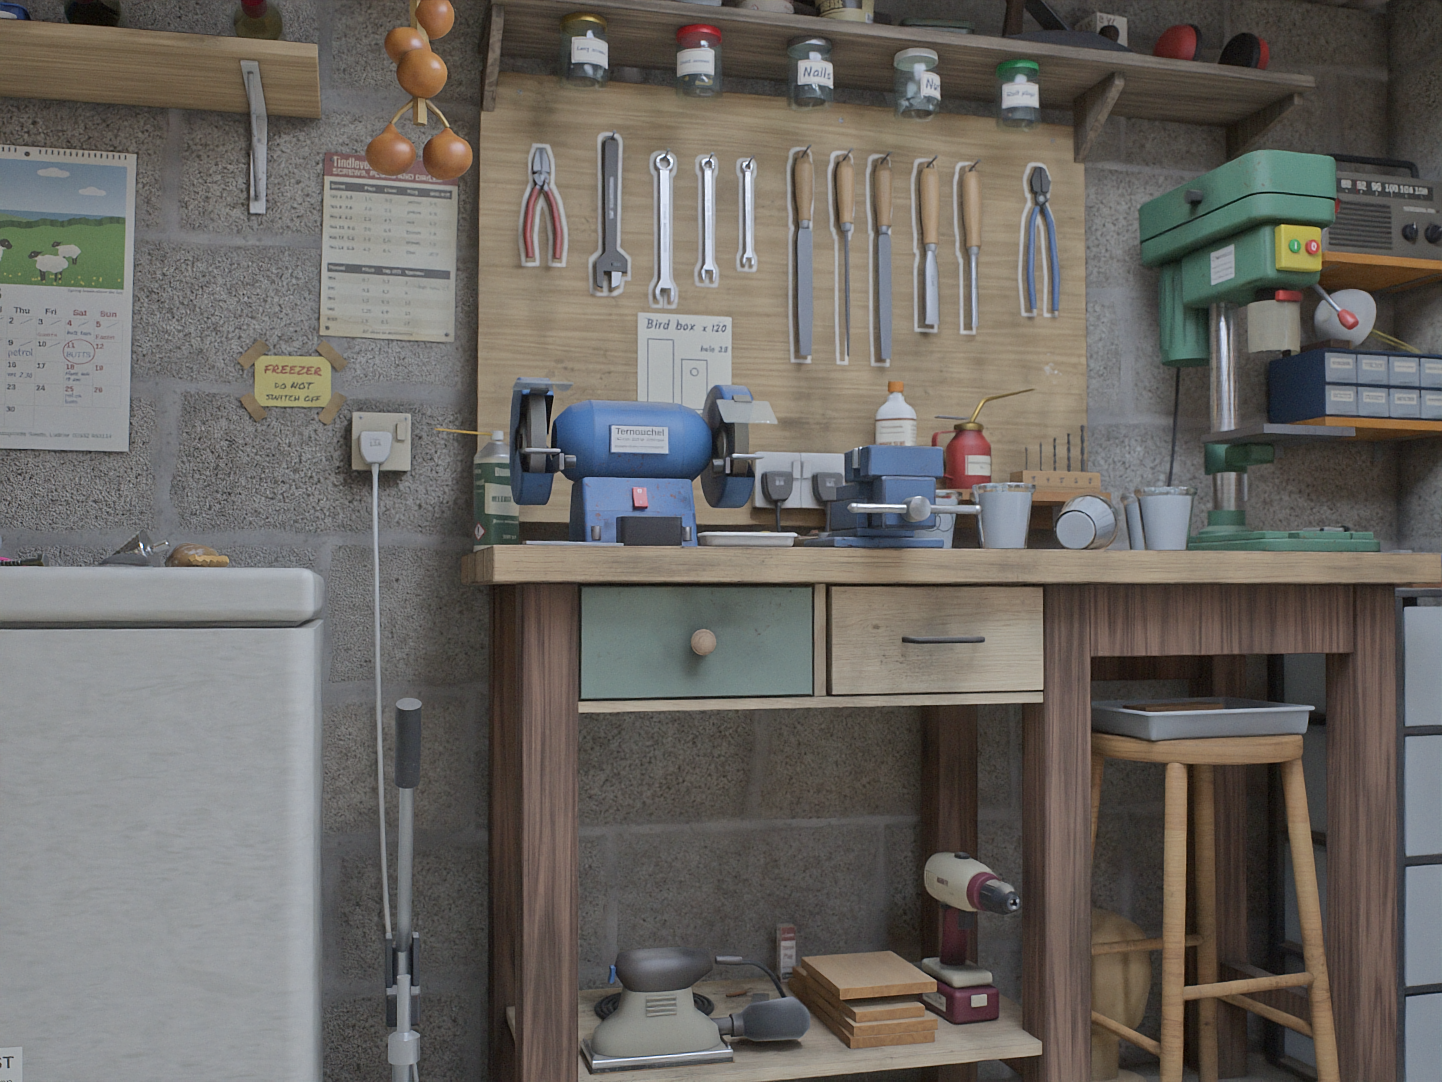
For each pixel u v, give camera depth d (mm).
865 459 1728
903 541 1786
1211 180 2165
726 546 1737
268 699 1486
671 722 2232
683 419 1873
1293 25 2568
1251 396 2521
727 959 1842
